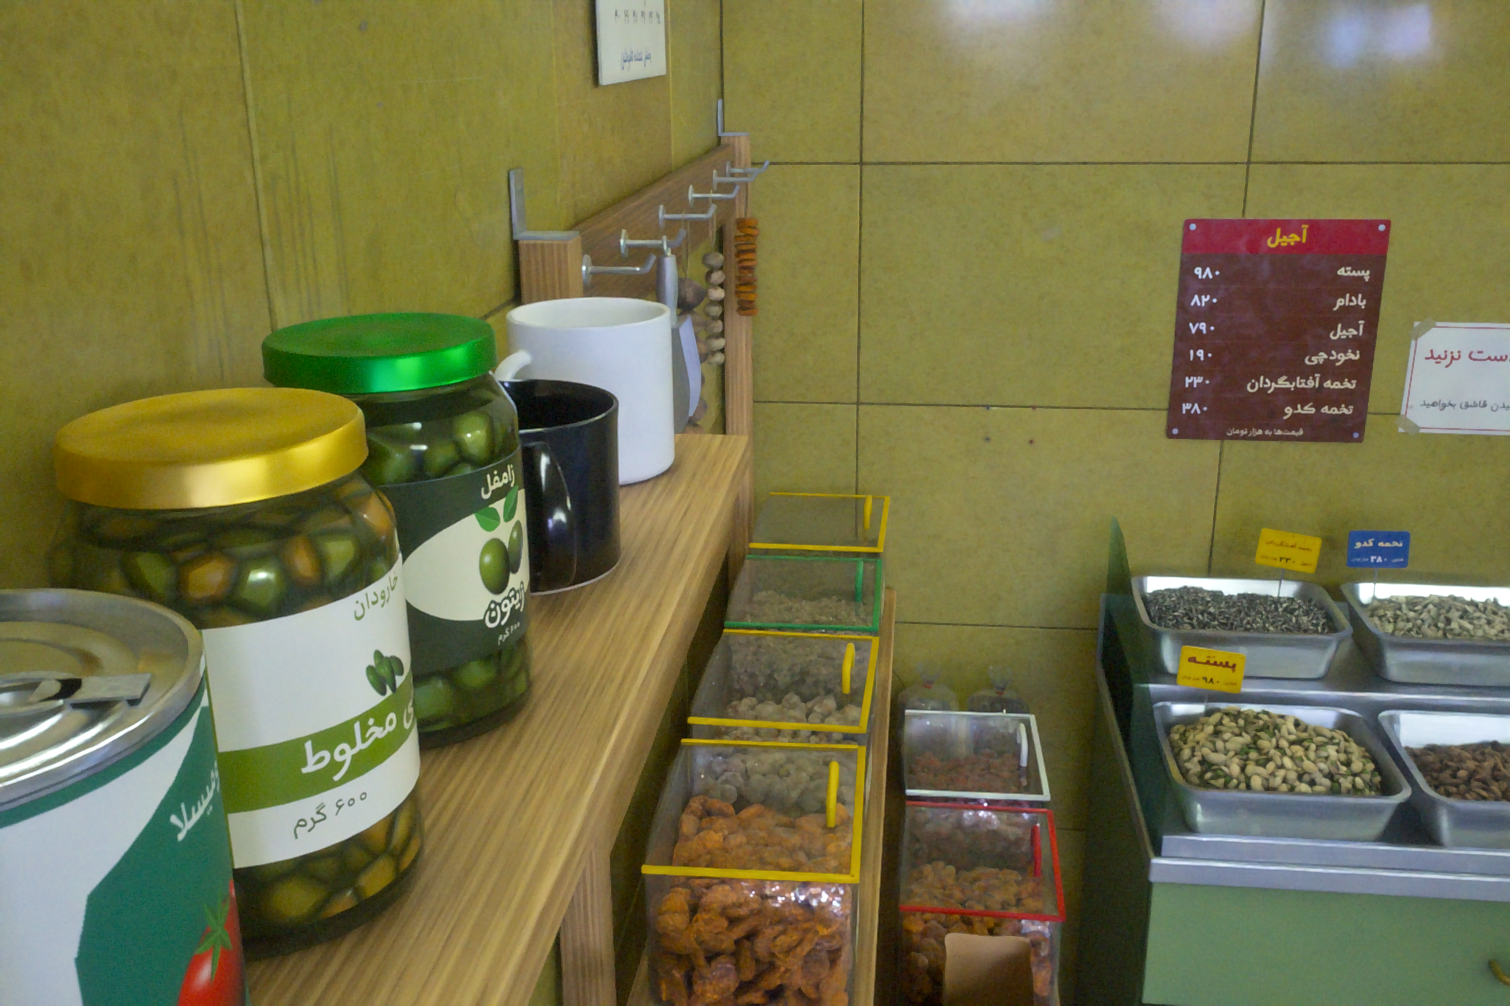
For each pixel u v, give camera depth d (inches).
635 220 49.05
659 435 30.32
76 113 18.11
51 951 9.62
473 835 17.05
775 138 75.57
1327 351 75.47
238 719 13.83
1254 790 62.24
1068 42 72.39
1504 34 69.94
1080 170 74.25
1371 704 69.95
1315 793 61.94
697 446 32.94
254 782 14.07
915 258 76.64
